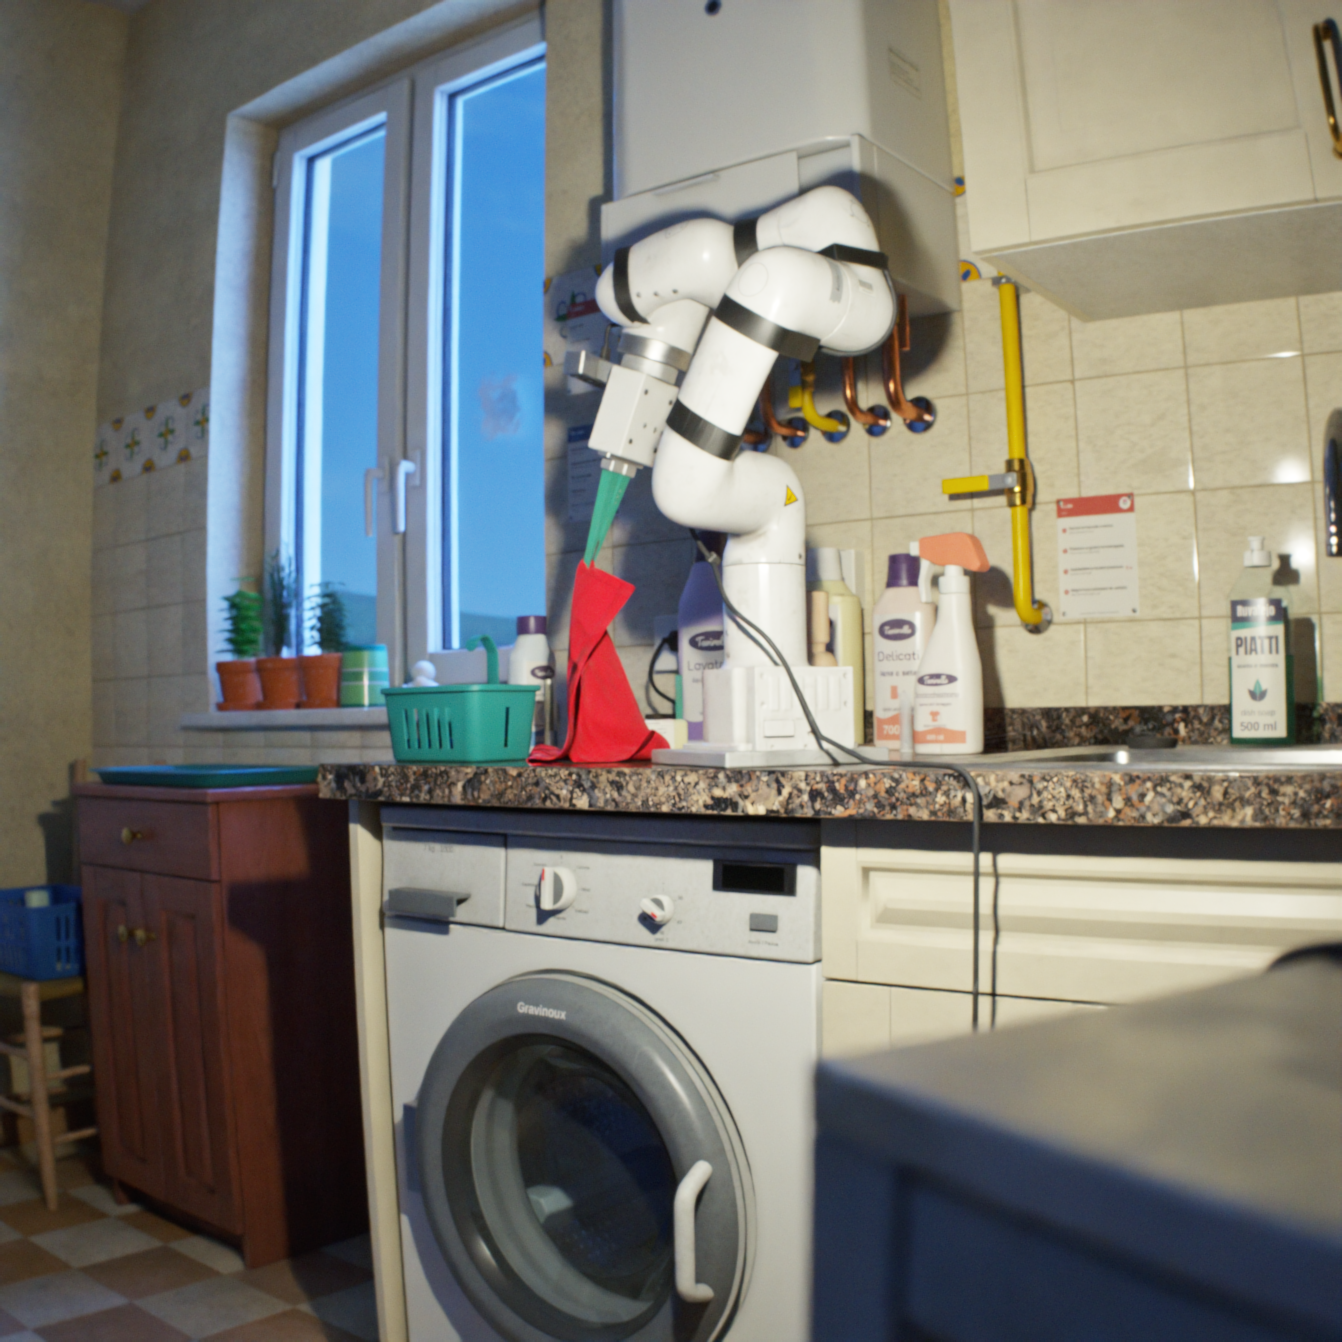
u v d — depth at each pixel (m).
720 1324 1.330
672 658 2.043
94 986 2.547
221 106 2.839
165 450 2.932
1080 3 1.316
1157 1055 0.286
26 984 2.508
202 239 2.864
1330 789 0.933
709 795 1.272
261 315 2.922
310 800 2.441
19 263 2.947
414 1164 1.585
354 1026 2.506
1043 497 1.718
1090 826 1.092
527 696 1.618
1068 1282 0.228
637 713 1.544
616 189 1.824
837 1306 0.291
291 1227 2.368
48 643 3.047
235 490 2.880
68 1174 2.745
